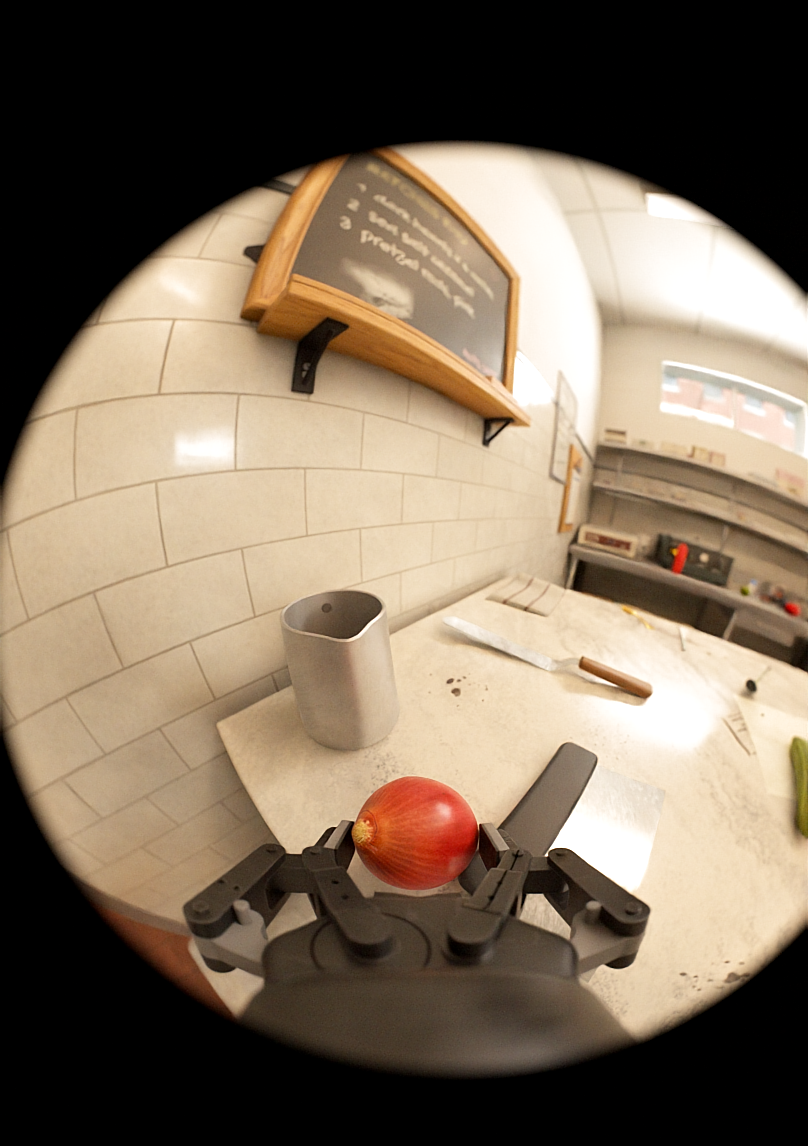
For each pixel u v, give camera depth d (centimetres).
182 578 16.1
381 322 15.5
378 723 21.3
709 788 15.8
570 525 133.9
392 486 34.2
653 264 42.2
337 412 23.3
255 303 9.1
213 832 19.9
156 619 14.5
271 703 24.1
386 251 13.8
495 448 52.6
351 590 24.0
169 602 15.4
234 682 22.8
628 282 66.2
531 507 80.9
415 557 43.1
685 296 54.2
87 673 8.5
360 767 19.5
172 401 9.7
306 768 18.2
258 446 18.2
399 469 34.0
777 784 12.6
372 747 21.6
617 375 138.7
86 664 8.4
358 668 17.4
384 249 13.4
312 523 26.4
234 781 23.4
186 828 16.4
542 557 108.0
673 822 13.8
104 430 5.7
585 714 27.1
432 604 51.3
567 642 42.4
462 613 49.6
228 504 18.0
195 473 14.3
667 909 7.4
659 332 100.8
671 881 9.3
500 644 38.5
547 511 96.9
